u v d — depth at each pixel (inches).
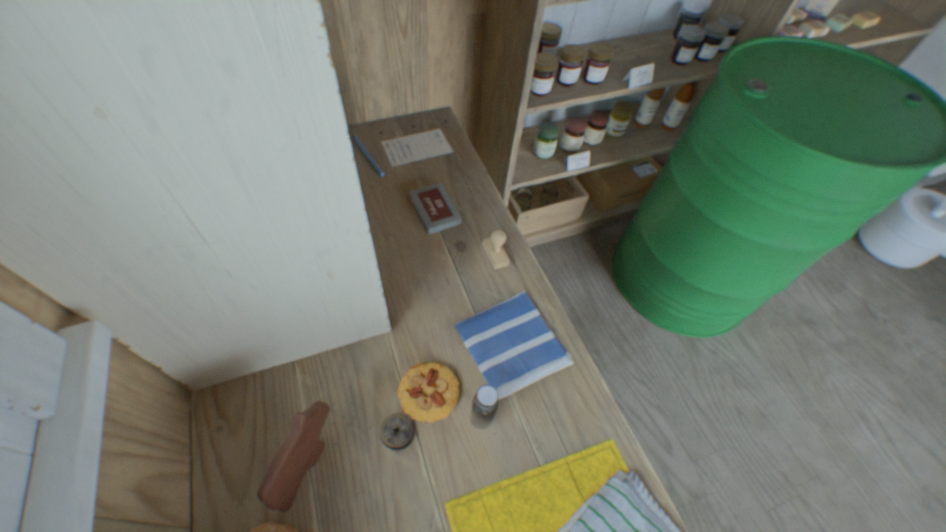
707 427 59.08
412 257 29.97
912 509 54.20
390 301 27.91
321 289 20.64
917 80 46.20
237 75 11.56
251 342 22.22
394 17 47.40
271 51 11.37
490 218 32.27
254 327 21.24
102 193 12.91
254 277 18.28
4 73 9.79
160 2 9.74
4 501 11.79
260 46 11.18
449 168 35.19
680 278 58.51
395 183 34.00
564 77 50.90
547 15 52.97
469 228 31.65
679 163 53.24
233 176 14.00
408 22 48.35
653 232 59.98
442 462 22.53
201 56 10.90
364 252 19.52
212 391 24.20
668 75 54.23
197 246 15.83
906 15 66.14
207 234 15.55
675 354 65.11
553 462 22.65
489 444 23.12
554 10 52.76
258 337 22.07
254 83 11.88
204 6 10.08
